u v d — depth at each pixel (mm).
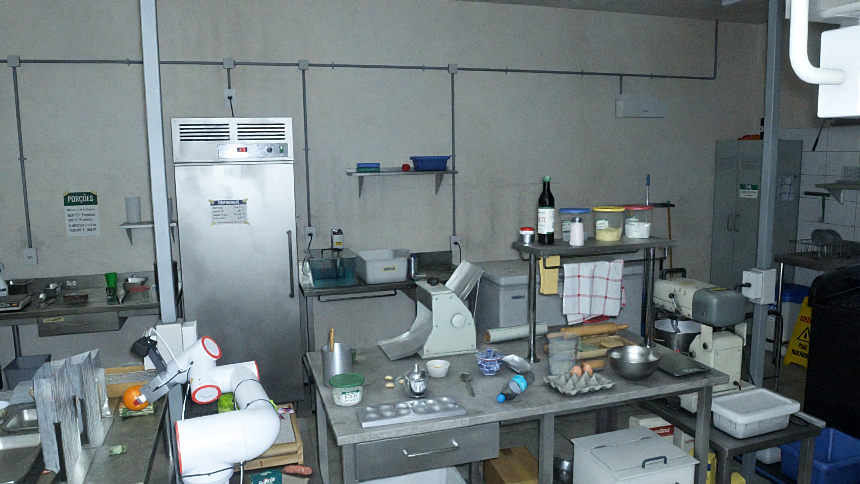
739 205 5348
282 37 4334
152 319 4307
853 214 4783
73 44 3937
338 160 4567
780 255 4791
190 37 4150
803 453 2484
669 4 4837
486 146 4909
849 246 4813
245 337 3802
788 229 5262
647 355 2315
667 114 5392
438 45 4685
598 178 5259
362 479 1889
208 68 4211
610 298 2413
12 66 3825
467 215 4935
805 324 4787
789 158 5166
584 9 5017
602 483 2309
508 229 5061
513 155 4991
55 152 3986
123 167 4126
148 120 1910
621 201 5359
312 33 4393
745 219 5291
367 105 4580
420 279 4288
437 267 4729
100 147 4066
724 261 5556
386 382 2252
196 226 3632
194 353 1765
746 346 5371
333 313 4703
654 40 5258
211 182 3626
